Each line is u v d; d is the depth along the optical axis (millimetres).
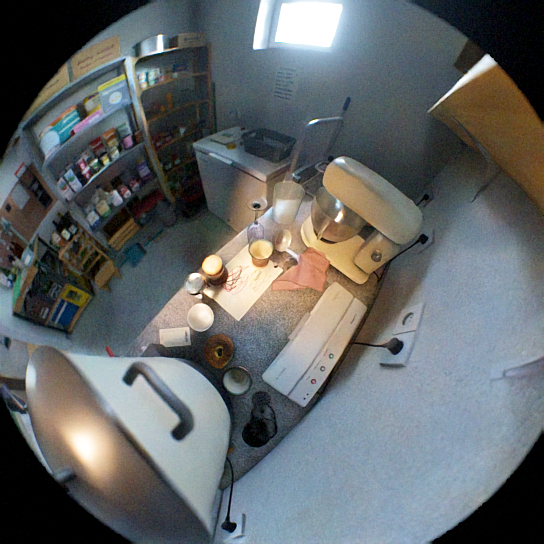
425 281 374
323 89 638
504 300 104
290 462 271
